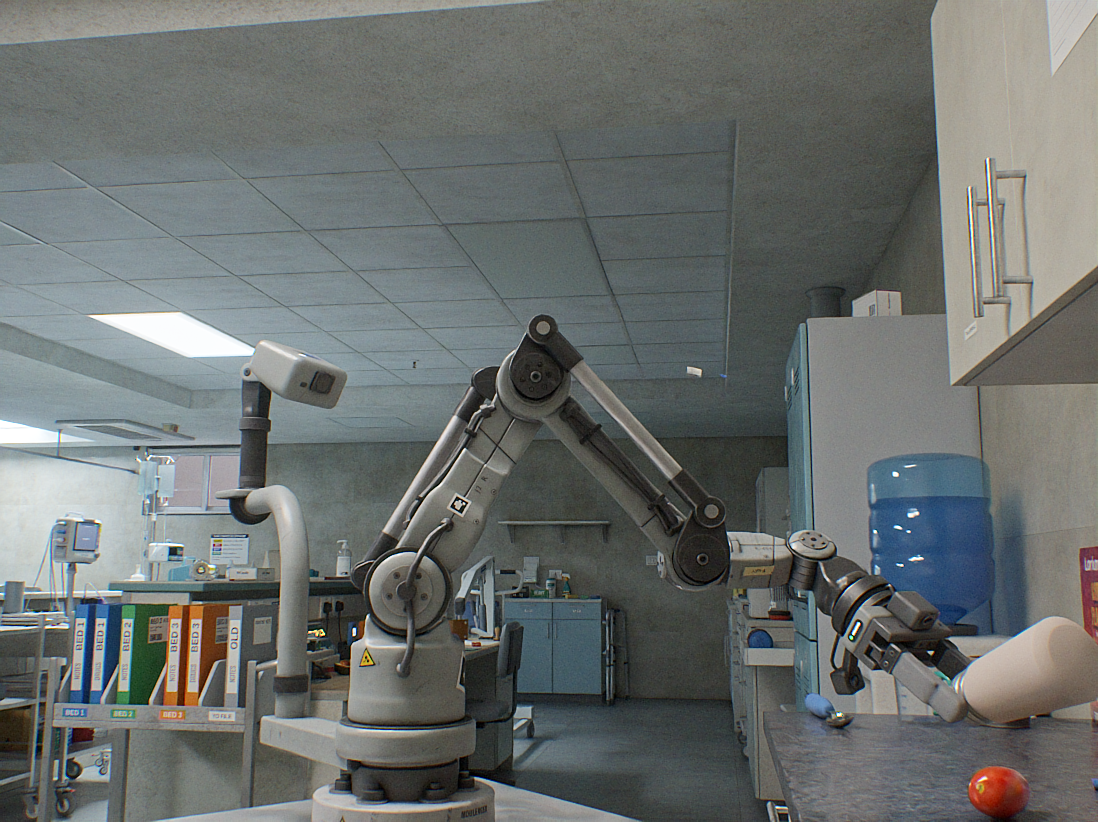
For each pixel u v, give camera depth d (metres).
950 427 2.749
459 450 0.887
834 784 1.052
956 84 1.560
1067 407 2.064
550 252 4.743
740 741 6.936
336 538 10.270
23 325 6.198
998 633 2.604
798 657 3.132
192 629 2.971
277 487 1.032
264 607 3.102
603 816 0.952
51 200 4.117
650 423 9.008
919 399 2.772
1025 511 2.358
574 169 3.779
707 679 9.530
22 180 3.910
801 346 2.847
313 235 4.527
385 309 5.784
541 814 0.959
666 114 2.977
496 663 5.741
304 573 0.961
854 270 4.483
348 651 4.534
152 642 3.090
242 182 3.911
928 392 2.771
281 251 4.756
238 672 2.931
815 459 2.790
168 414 8.626
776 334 5.675
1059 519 2.125
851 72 2.724
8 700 4.714
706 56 2.643
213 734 3.380
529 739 7.156
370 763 0.811
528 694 9.326
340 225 4.398
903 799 0.982
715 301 5.586
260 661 3.068
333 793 0.824
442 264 4.941
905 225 3.740
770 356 6.243
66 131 3.110
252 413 1.143
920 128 3.062
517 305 5.687
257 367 1.106
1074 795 1.004
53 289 5.408
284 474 10.454
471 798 0.810
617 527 9.865
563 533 9.930
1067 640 0.682
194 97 2.884
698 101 2.894
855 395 2.799
